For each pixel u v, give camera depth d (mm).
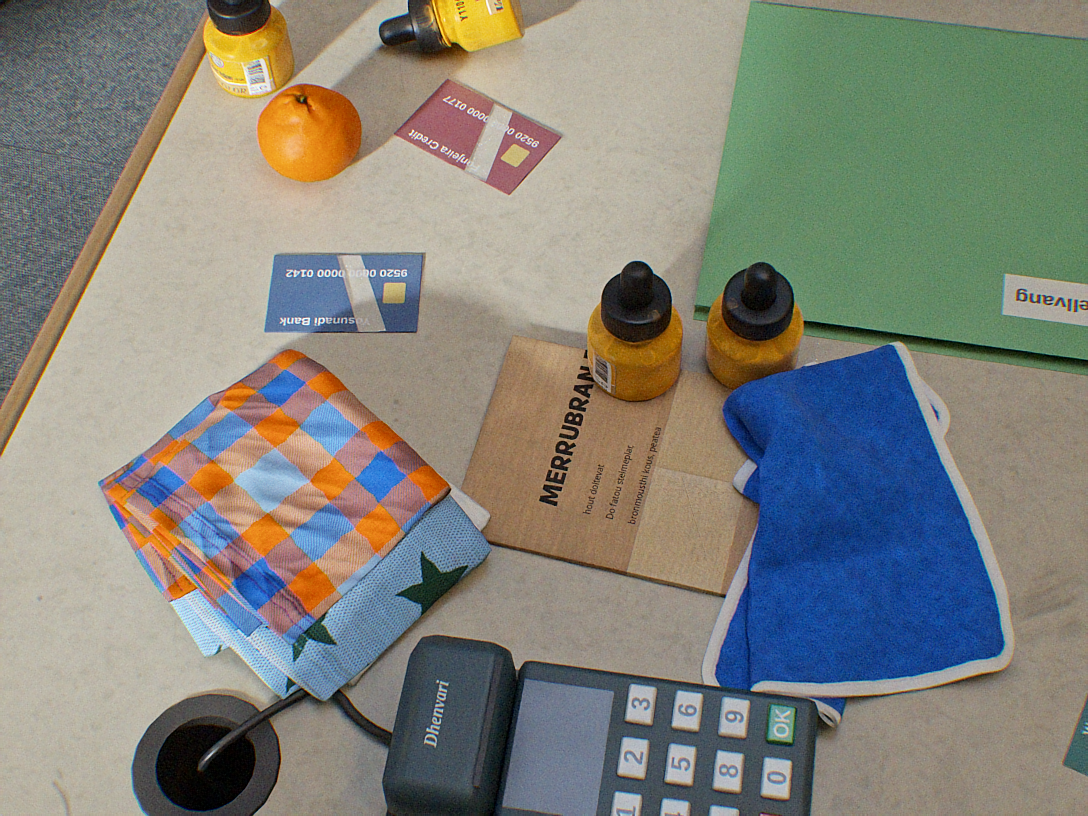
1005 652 818
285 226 981
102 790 802
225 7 990
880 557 845
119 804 798
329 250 970
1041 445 884
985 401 900
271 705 813
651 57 1041
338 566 832
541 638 836
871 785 790
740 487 864
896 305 924
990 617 824
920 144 984
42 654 841
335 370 926
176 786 910
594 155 1001
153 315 950
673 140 1005
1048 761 793
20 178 1977
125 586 860
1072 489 869
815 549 838
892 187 968
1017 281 929
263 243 975
